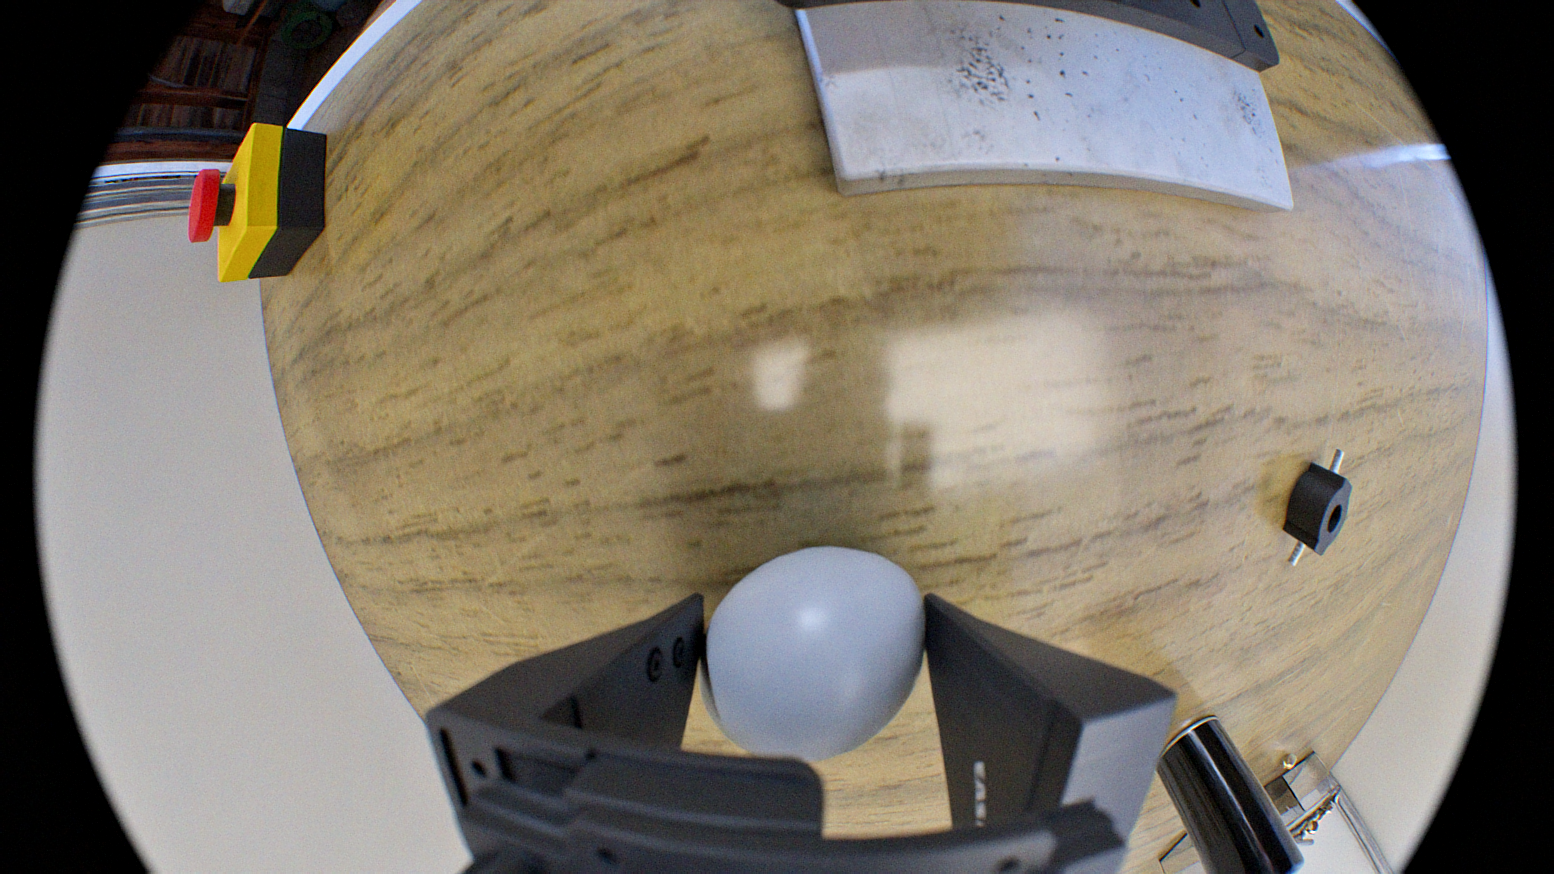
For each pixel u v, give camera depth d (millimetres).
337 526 195
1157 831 209
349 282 137
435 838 219
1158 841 217
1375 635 115
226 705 94
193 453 103
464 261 129
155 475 72
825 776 193
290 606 170
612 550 160
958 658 89
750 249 119
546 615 179
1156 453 119
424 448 159
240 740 95
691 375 134
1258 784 97
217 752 73
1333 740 162
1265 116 51
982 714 73
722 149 109
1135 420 117
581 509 156
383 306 139
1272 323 91
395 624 214
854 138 89
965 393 124
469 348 140
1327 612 121
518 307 133
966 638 86
